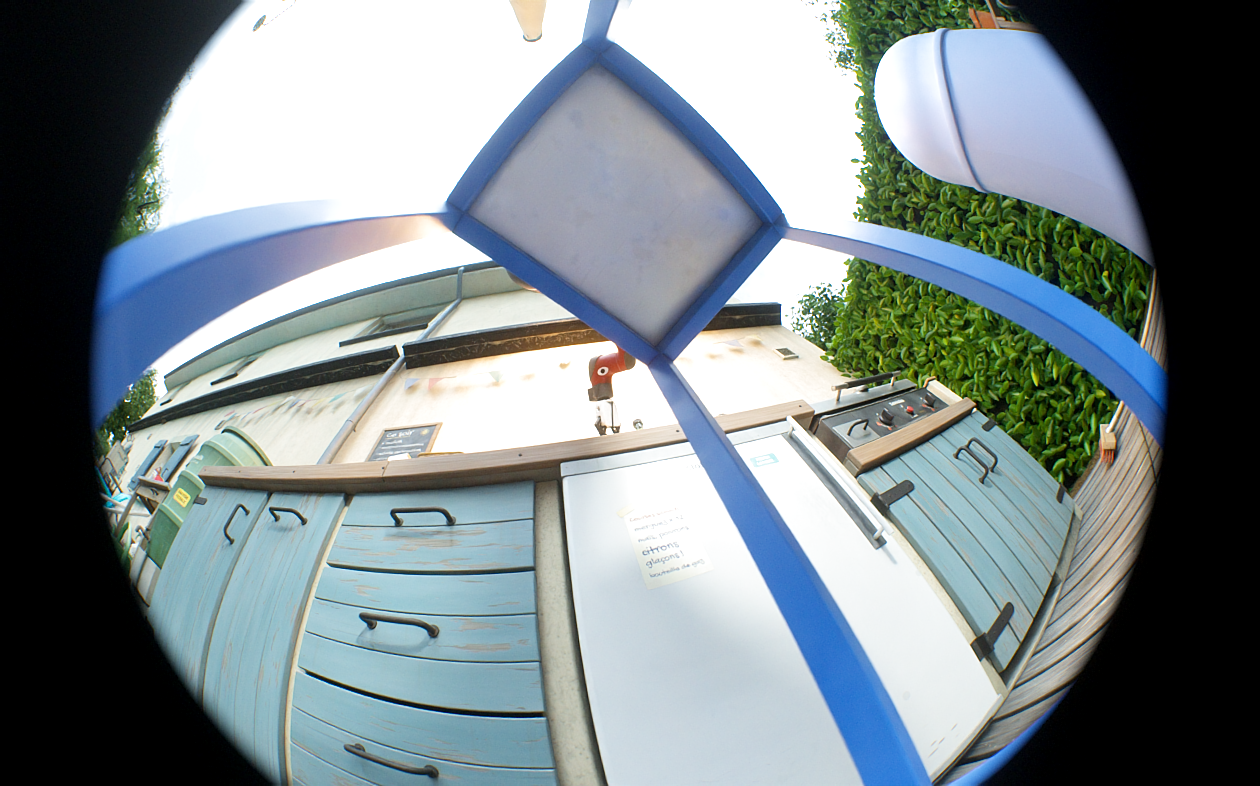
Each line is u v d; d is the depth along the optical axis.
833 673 0.108
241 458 0.729
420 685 0.241
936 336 1.298
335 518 0.476
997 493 0.402
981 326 0.980
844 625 0.132
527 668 0.299
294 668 0.170
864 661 0.106
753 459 0.599
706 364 2.355
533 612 0.377
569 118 0.301
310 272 0.101
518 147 0.307
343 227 0.109
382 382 2.090
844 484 0.512
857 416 0.783
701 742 0.191
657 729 0.212
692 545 0.444
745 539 0.215
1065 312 0.065
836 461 0.637
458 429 1.735
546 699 0.273
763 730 0.191
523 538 0.494
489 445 1.615
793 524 0.456
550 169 0.330
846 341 2.138
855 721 0.075
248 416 1.758
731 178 0.361
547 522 0.549
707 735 0.199
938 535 0.385
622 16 0.176
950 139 0.320
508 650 0.319
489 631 0.341
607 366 1.211
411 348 2.456
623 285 0.427
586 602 0.368
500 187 0.328
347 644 0.257
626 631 0.330
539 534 0.524
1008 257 0.724
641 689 0.260
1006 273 0.114
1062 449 0.481
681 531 0.468
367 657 0.250
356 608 0.316
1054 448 0.530
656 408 1.884
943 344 1.268
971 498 0.424
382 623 0.310
